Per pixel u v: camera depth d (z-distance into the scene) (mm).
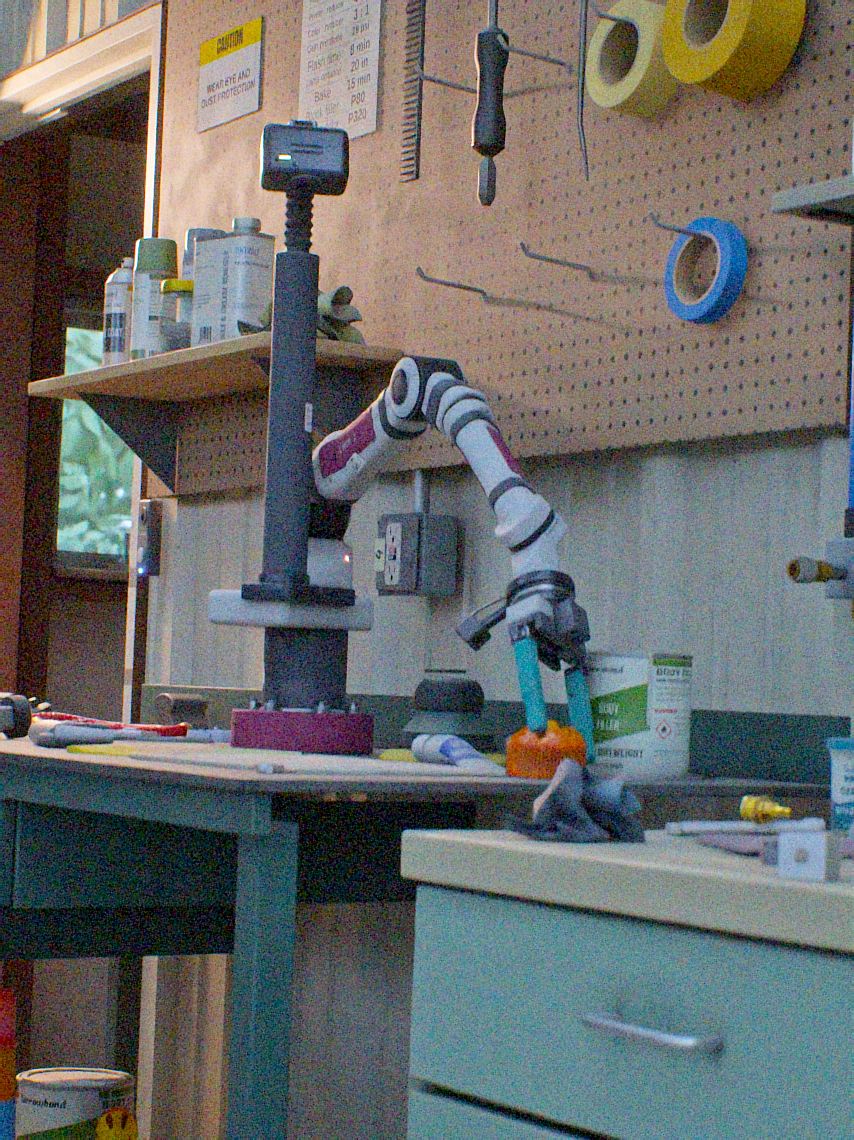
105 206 5405
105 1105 3371
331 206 3310
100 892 2566
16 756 2460
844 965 1596
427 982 2026
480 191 2880
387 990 3202
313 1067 3356
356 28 3277
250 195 3516
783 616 2569
